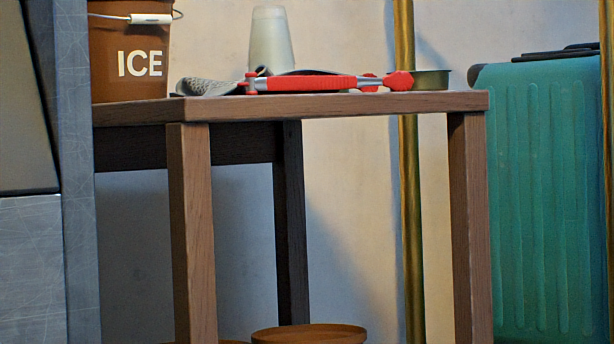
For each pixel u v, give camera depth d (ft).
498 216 8.280
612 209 6.978
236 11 7.940
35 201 4.683
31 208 4.674
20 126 4.719
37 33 4.832
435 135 8.833
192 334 5.509
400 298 8.664
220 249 7.879
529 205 8.091
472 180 6.395
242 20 7.965
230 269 7.919
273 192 7.641
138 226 7.567
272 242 8.091
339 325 7.051
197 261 5.522
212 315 5.563
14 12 4.867
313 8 8.263
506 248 8.249
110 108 5.943
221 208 7.883
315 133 8.273
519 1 9.270
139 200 7.570
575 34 9.588
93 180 4.812
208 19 7.829
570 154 7.834
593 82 7.681
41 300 4.696
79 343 4.780
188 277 5.500
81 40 4.783
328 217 8.331
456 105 6.292
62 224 4.745
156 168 7.143
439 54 8.852
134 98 6.481
